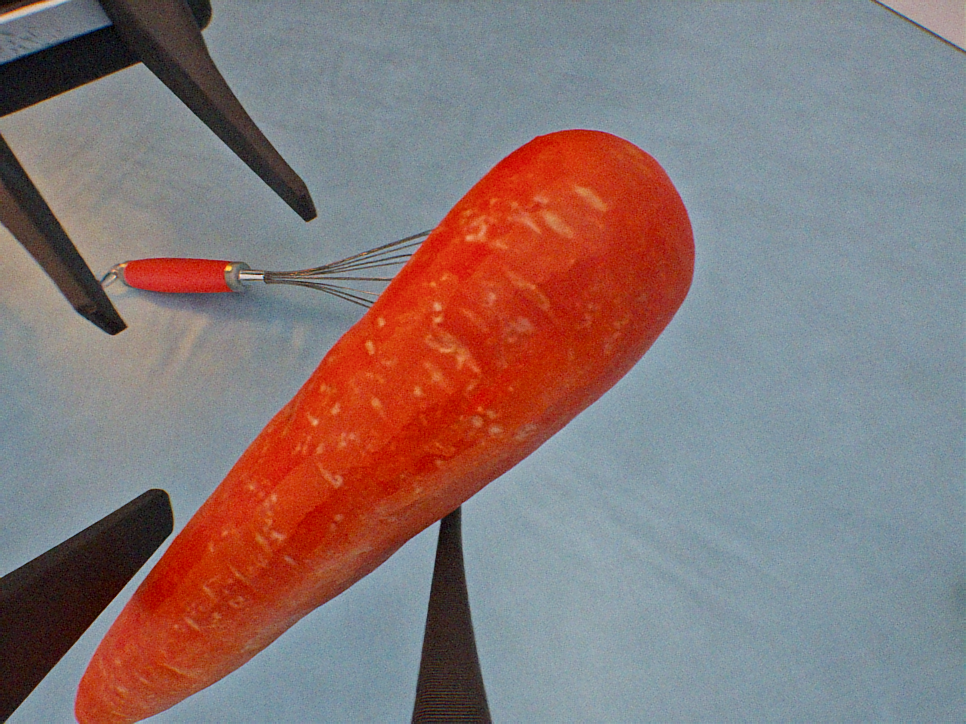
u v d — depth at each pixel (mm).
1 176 97
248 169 433
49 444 292
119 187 428
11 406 308
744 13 547
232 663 83
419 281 63
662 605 229
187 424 295
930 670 211
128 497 271
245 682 221
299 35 572
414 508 68
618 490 260
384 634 228
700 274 340
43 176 443
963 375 287
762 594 230
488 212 59
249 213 400
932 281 327
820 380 290
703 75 481
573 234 55
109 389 312
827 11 540
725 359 301
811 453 266
